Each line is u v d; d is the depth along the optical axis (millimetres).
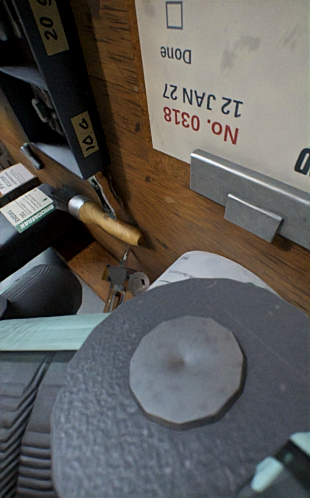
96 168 190
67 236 447
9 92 192
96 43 122
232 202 112
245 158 102
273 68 72
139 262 336
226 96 89
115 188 229
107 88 141
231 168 104
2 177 434
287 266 132
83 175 184
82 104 151
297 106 75
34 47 115
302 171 88
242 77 81
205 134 108
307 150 82
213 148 110
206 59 85
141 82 115
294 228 99
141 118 137
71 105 146
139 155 164
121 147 174
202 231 171
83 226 445
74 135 159
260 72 76
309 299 137
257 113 85
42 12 109
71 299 77
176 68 96
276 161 93
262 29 68
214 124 101
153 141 137
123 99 137
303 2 58
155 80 108
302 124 77
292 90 73
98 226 367
